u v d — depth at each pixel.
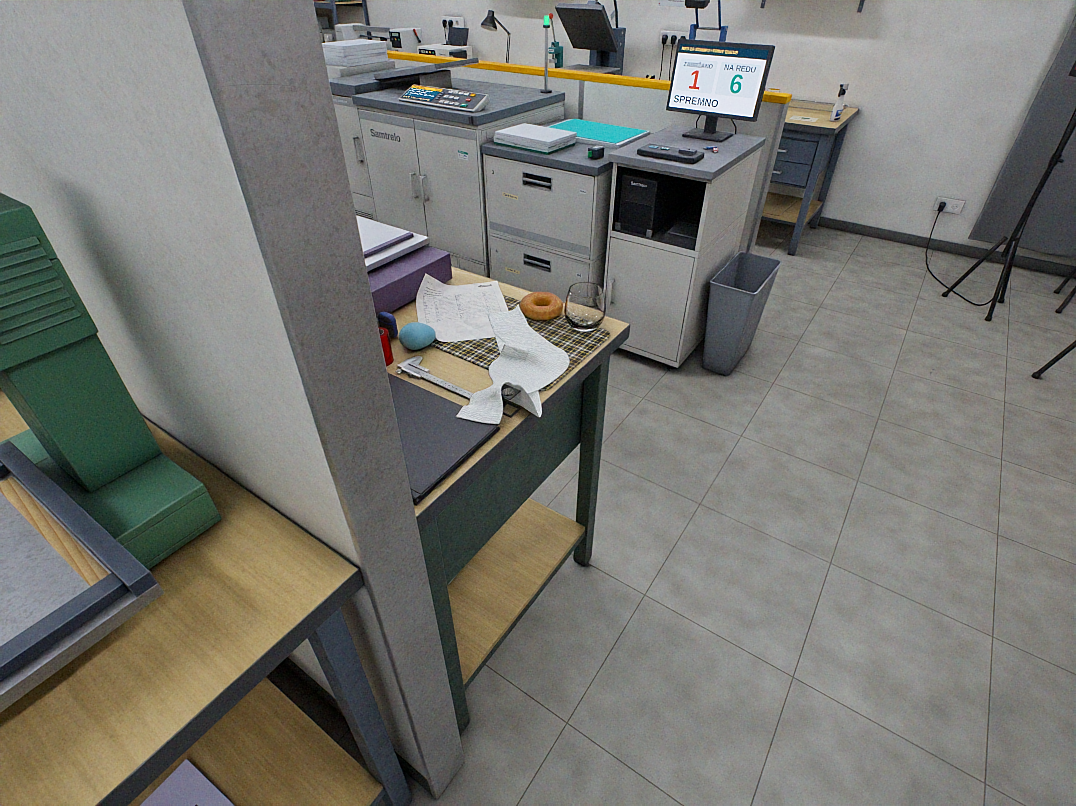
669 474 2.164
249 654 0.690
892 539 1.926
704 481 2.136
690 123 2.723
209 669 0.675
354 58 3.059
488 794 1.329
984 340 2.954
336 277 0.565
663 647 1.617
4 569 0.650
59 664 0.576
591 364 1.218
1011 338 2.971
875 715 1.474
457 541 1.163
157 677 0.667
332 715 1.466
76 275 0.856
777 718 1.467
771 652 1.607
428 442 0.974
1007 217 3.507
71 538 0.685
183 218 0.562
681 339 2.537
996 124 3.398
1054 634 1.656
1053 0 3.024
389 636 0.887
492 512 1.250
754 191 2.714
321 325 0.570
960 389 2.611
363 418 0.667
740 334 2.515
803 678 1.549
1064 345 2.920
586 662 1.581
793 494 2.087
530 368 1.164
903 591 1.767
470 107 2.518
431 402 1.062
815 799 1.325
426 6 5.169
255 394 0.690
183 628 0.716
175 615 0.730
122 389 0.769
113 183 0.614
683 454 2.253
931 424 2.410
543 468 1.399
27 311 0.642
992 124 3.408
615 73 4.325
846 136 3.854
